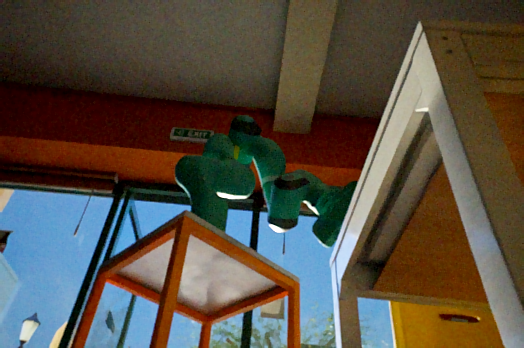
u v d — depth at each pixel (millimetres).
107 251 3311
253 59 3440
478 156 487
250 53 3403
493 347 1268
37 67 3658
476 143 501
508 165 481
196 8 3165
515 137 697
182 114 3725
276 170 1514
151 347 780
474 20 3104
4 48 3550
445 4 3032
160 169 3590
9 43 3512
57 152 3527
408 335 1260
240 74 3552
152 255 1096
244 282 1166
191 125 3643
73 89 3797
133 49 3455
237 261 1089
